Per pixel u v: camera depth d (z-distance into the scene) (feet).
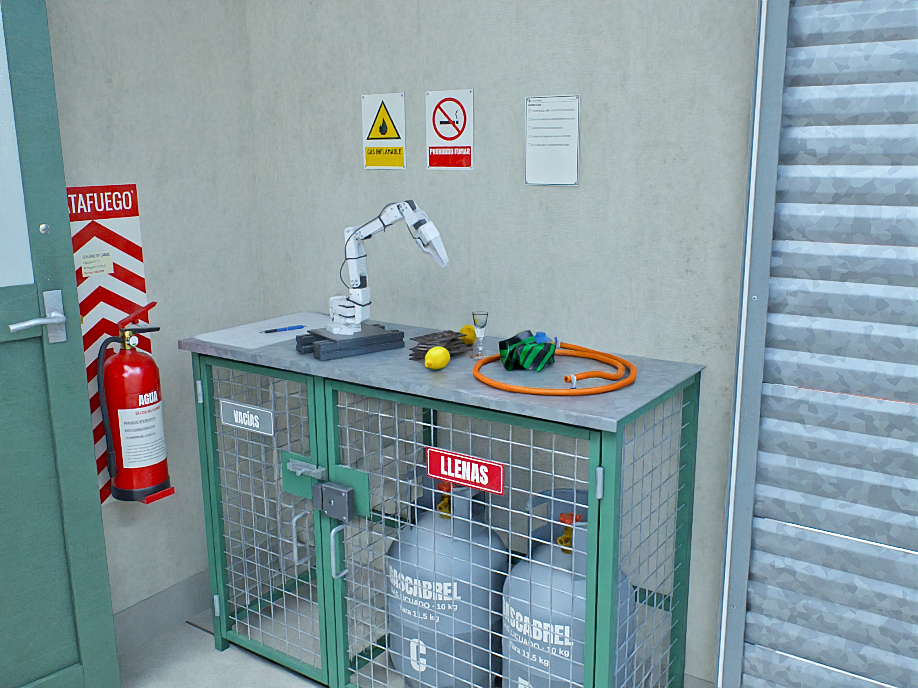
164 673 7.932
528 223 7.163
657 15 6.231
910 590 5.787
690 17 6.102
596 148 6.694
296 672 7.943
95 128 7.382
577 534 6.312
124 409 7.399
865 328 5.685
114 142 7.542
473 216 7.458
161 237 8.050
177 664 8.068
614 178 6.656
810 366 5.920
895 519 5.774
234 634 8.116
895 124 5.401
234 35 8.448
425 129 7.570
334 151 8.213
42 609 6.908
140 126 7.730
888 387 5.663
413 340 6.750
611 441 5.417
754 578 6.392
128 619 8.244
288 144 8.534
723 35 5.998
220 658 8.155
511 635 6.604
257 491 9.439
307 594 9.300
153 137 7.852
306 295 8.791
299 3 8.111
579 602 6.323
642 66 6.365
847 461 5.879
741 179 6.115
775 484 6.200
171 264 8.176
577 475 7.359
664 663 7.224
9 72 6.131
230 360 7.378
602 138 6.650
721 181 6.197
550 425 5.652
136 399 7.408
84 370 6.808
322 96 8.168
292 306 8.937
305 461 7.068
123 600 8.195
